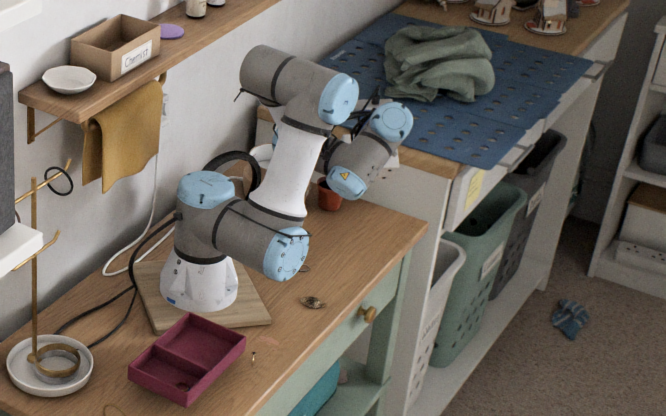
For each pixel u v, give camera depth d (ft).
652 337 10.429
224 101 7.669
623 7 9.504
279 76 5.803
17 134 5.896
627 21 11.115
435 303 8.482
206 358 5.859
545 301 10.848
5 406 5.753
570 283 11.096
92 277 6.639
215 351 5.907
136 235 7.272
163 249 6.890
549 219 10.661
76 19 5.997
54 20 5.844
